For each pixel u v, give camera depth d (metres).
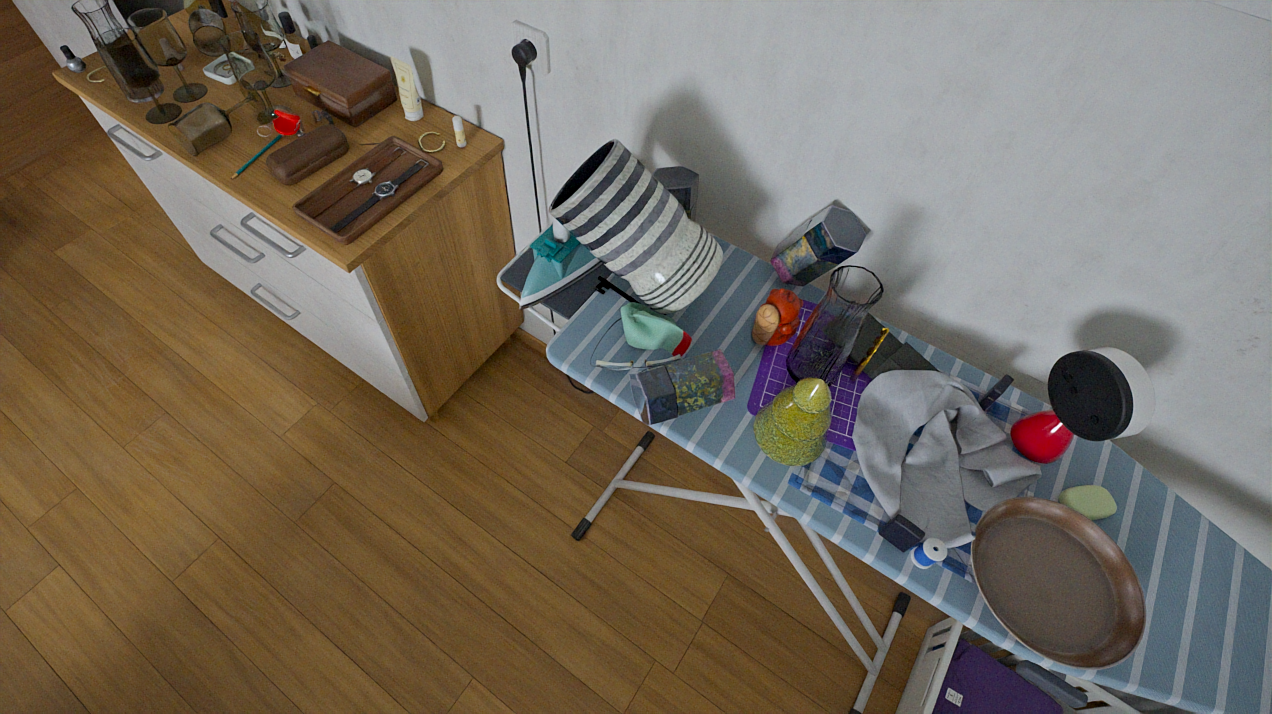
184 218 1.772
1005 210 0.851
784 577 1.662
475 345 1.771
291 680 1.496
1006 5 0.695
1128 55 0.662
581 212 0.885
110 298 2.106
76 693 1.467
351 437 1.850
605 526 1.724
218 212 1.515
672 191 1.002
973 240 0.908
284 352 2.007
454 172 1.329
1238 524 0.967
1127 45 0.657
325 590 1.612
